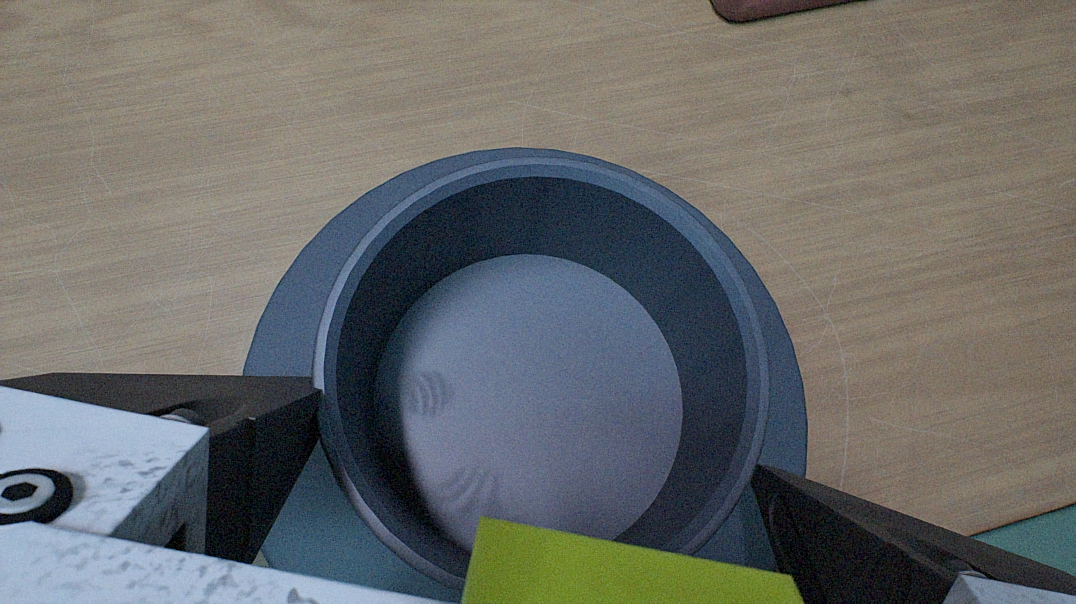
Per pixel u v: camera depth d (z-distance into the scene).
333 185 0.202
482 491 0.172
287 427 0.110
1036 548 0.179
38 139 0.200
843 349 0.197
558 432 0.178
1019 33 0.240
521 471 0.174
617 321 0.189
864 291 0.204
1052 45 0.240
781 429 0.178
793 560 0.125
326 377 0.130
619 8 0.231
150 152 0.201
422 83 0.216
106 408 0.078
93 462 0.069
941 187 0.217
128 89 0.207
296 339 0.175
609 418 0.180
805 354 0.196
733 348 0.145
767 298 0.191
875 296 0.204
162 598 0.054
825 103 0.224
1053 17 0.244
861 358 0.197
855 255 0.207
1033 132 0.227
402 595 0.060
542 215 0.168
